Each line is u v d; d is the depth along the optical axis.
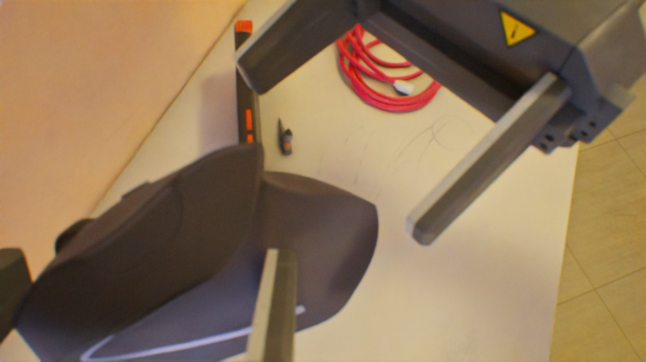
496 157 0.113
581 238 1.369
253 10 0.548
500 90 0.144
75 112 0.345
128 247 0.088
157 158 0.441
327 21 0.157
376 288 0.395
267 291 0.099
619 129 1.582
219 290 0.120
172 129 0.458
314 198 0.137
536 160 0.472
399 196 0.440
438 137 0.477
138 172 0.432
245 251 0.117
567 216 0.443
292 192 0.131
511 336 0.383
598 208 1.423
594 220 1.402
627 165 1.511
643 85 1.692
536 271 0.413
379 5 0.162
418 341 0.376
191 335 0.126
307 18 0.148
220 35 0.531
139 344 0.119
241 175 0.089
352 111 0.485
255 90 0.158
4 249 0.117
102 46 0.346
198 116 0.468
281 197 0.129
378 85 0.505
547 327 0.389
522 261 0.417
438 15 0.139
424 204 0.115
